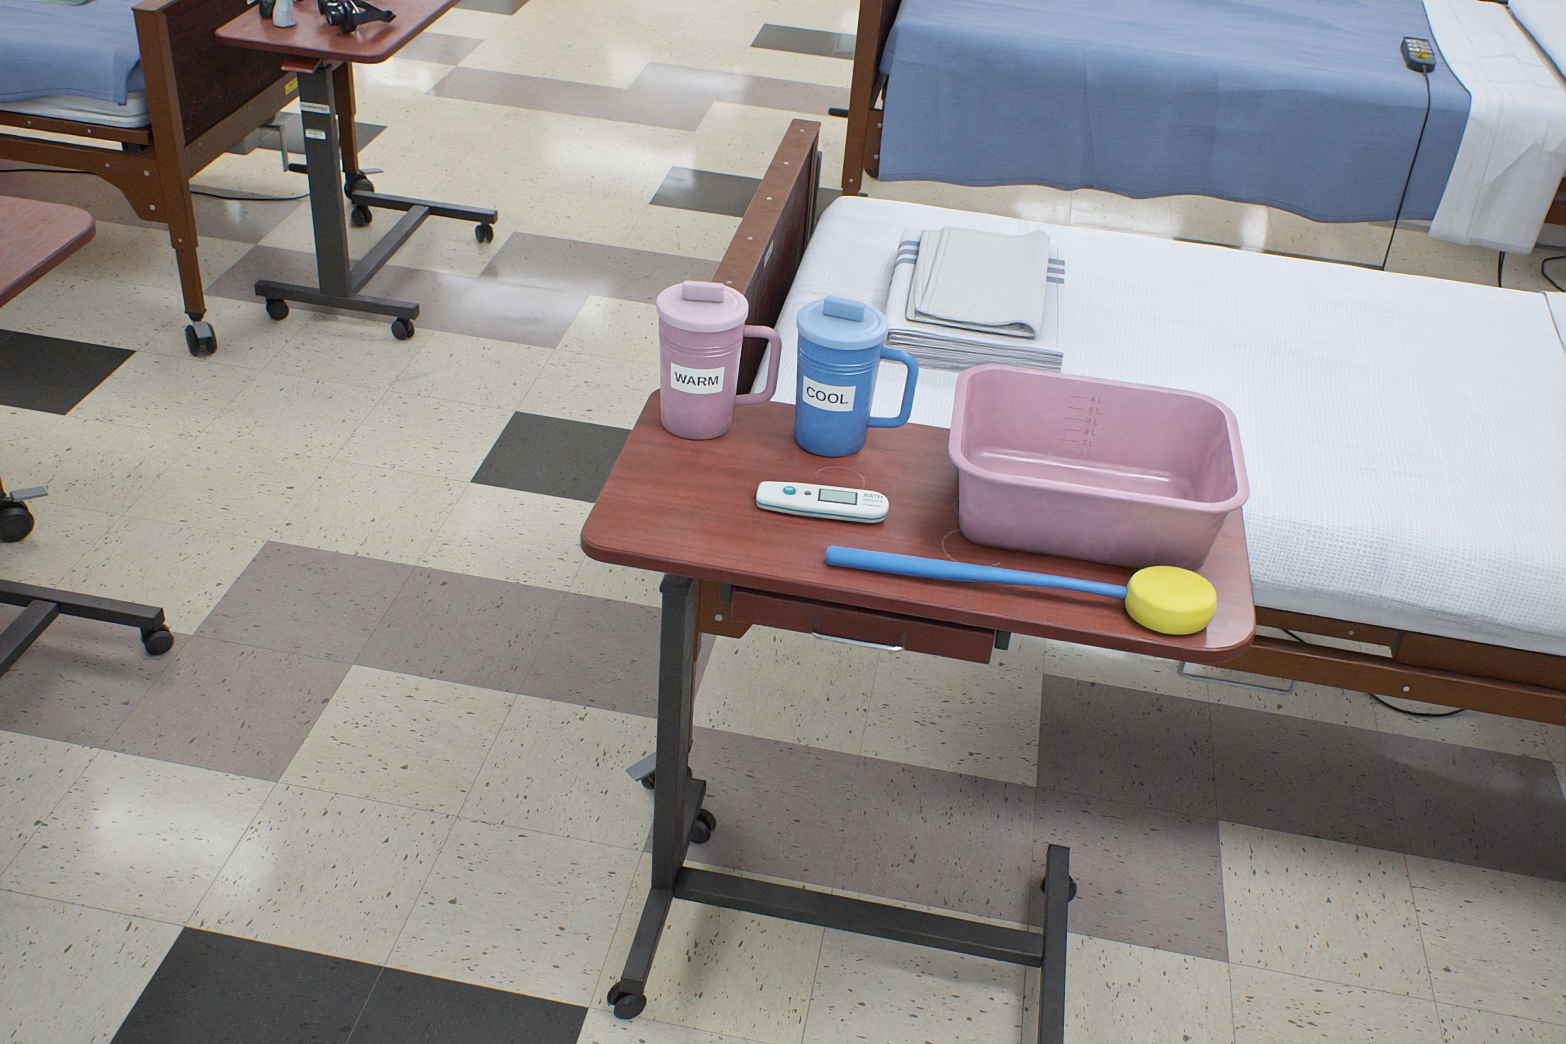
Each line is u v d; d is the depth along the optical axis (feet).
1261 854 8.277
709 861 7.949
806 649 9.412
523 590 9.685
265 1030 6.930
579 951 7.418
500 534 10.155
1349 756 8.974
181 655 8.951
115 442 10.711
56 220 7.584
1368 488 6.997
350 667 8.973
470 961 7.323
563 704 8.846
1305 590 6.843
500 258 13.512
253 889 7.582
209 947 7.279
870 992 7.345
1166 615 5.383
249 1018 6.975
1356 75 11.658
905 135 12.246
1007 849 8.171
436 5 11.637
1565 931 7.985
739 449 6.254
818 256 8.600
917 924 7.320
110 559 9.636
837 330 5.956
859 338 5.926
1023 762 8.730
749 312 7.769
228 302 12.491
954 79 11.987
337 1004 7.071
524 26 18.779
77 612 8.807
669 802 7.026
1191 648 5.411
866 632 5.735
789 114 16.962
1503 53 12.283
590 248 13.811
